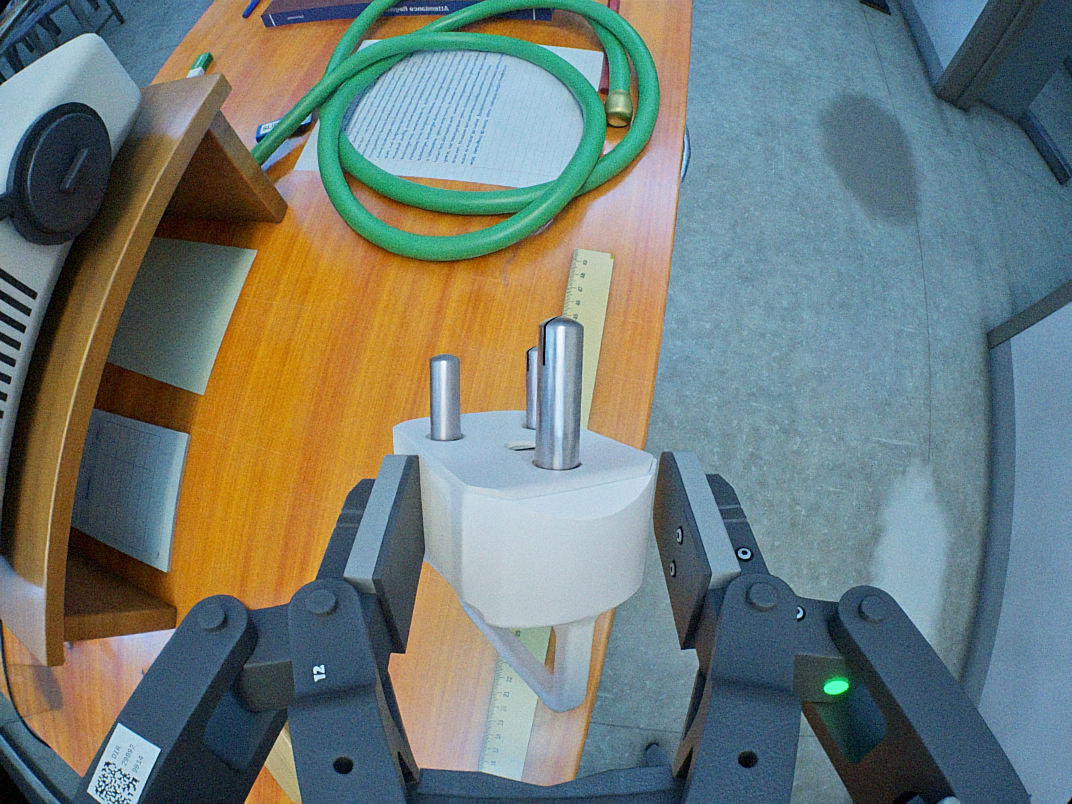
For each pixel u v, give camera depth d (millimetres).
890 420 1106
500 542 94
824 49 1426
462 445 120
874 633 68
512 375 354
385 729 54
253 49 456
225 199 358
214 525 330
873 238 1229
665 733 950
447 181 395
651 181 392
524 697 297
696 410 1122
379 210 389
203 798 52
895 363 1141
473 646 311
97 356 214
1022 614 794
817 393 1126
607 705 970
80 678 291
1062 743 458
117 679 294
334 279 375
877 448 1091
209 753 56
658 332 360
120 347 367
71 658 295
